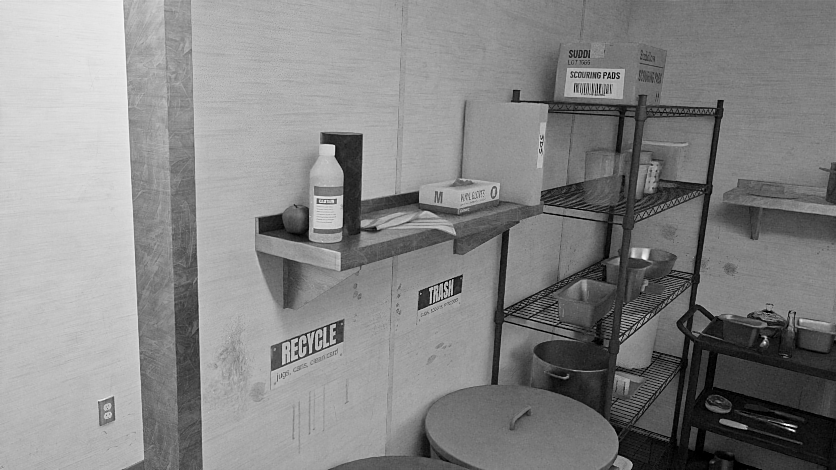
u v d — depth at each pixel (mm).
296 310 1607
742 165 2966
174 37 1223
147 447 1454
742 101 2928
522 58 2343
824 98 2750
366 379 1887
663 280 2979
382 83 1735
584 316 2293
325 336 1706
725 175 3012
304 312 1631
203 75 1288
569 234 2971
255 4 1362
